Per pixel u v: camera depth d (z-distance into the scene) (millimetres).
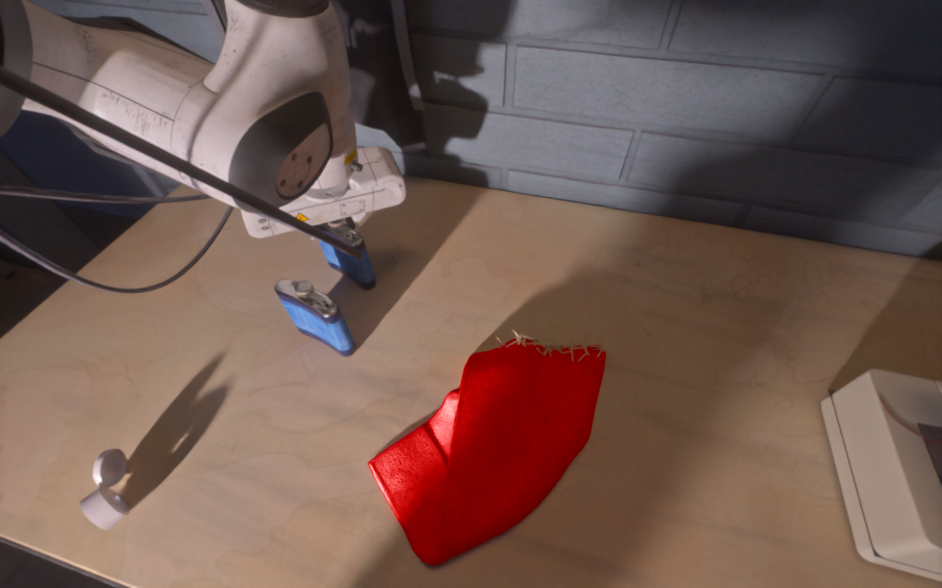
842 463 450
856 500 422
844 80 517
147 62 291
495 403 463
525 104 647
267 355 561
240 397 524
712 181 661
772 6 482
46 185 1499
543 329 583
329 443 486
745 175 639
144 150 121
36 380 542
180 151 294
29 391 532
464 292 626
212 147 288
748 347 561
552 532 427
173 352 566
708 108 582
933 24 458
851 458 439
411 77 607
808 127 567
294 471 467
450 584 400
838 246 678
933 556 354
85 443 489
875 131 549
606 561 410
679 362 548
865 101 527
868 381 438
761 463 467
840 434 461
